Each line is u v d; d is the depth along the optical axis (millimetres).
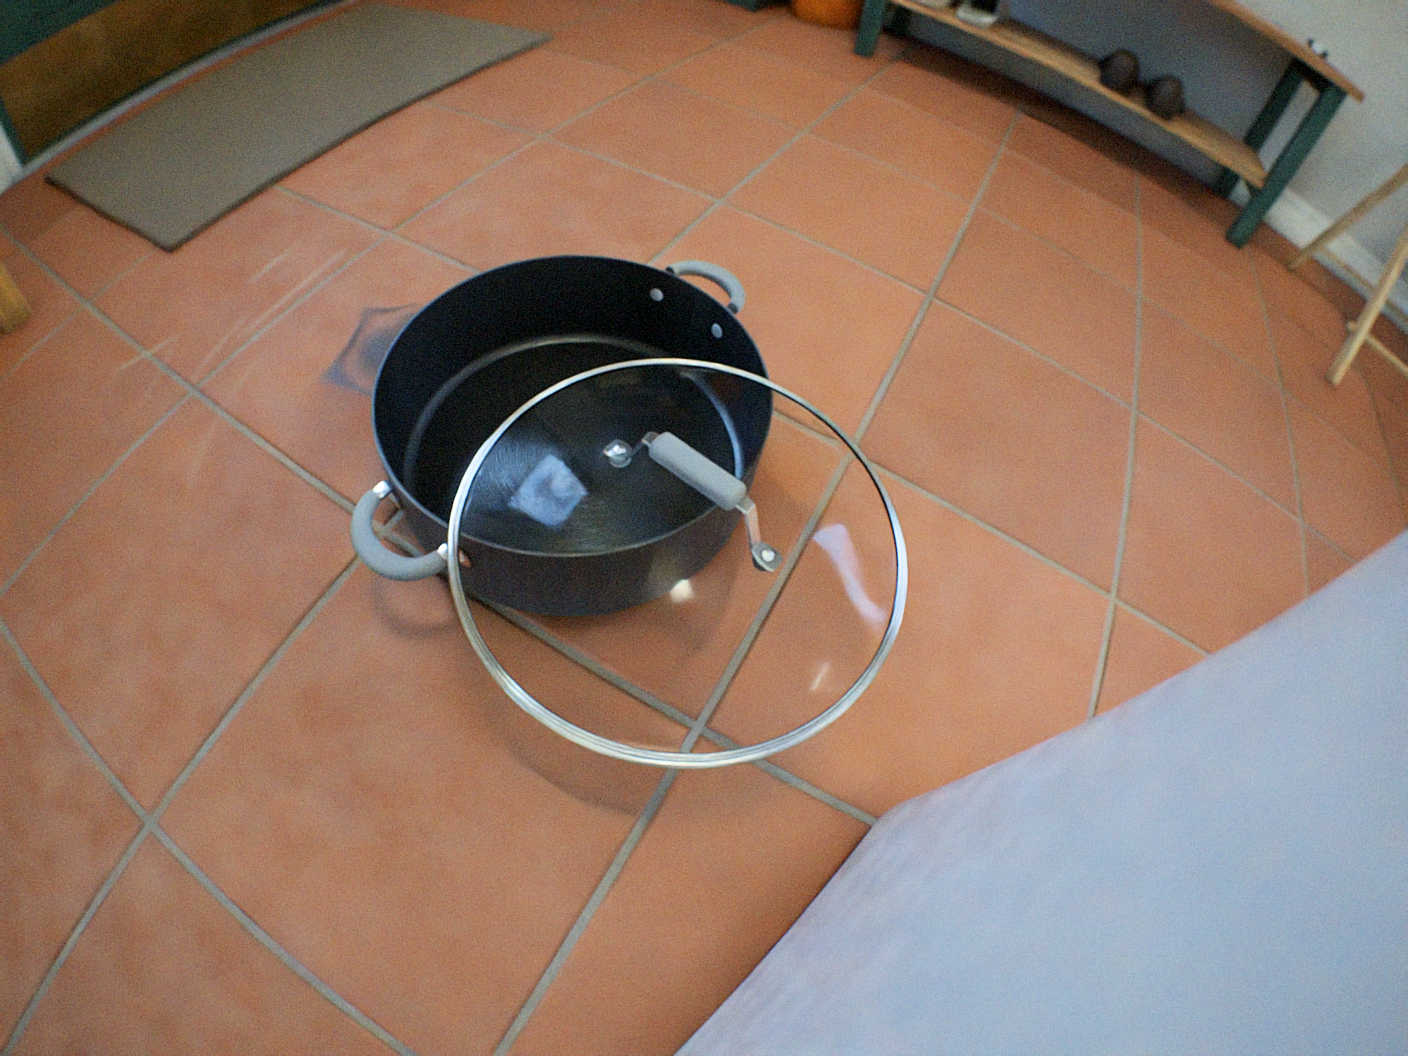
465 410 594
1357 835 78
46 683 395
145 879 344
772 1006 284
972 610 562
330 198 761
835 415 660
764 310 731
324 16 1162
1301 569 656
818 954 298
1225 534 663
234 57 1028
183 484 515
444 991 354
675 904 409
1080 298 863
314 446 558
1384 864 68
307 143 819
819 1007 238
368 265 695
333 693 448
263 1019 316
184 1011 303
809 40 1285
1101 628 570
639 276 594
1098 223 1018
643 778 453
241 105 892
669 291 595
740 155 923
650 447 385
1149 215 1097
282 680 445
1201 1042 77
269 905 359
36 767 359
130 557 469
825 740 485
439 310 539
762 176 896
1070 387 748
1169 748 168
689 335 622
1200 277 1000
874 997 207
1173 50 1147
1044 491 649
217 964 328
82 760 374
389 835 403
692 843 433
